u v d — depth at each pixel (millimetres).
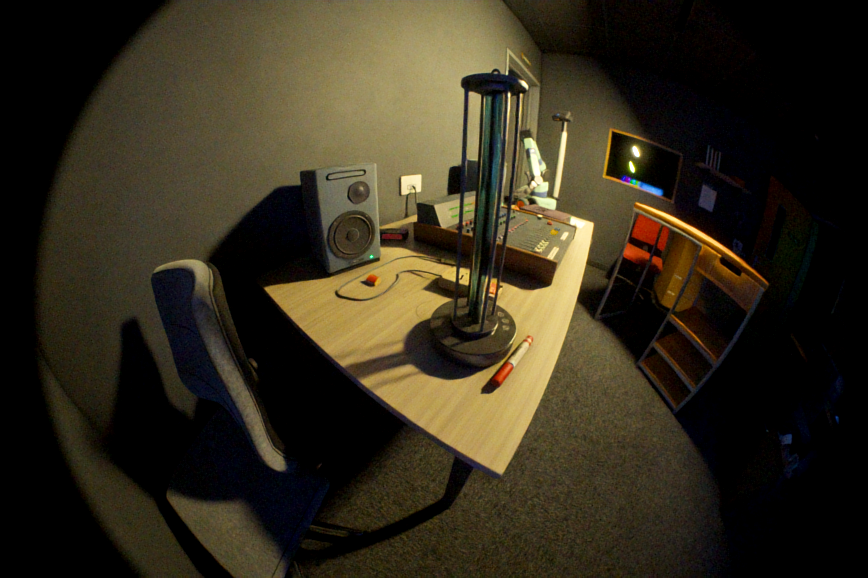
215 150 362
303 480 404
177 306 287
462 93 1058
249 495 329
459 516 682
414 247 808
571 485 750
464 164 275
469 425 305
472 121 1248
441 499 742
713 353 727
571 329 1635
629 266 2333
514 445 278
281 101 444
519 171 2552
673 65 680
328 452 861
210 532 189
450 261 699
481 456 267
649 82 1122
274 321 747
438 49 761
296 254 743
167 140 218
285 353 826
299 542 289
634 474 716
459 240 337
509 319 446
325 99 555
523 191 1488
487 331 401
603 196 2182
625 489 667
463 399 341
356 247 630
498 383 352
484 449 275
